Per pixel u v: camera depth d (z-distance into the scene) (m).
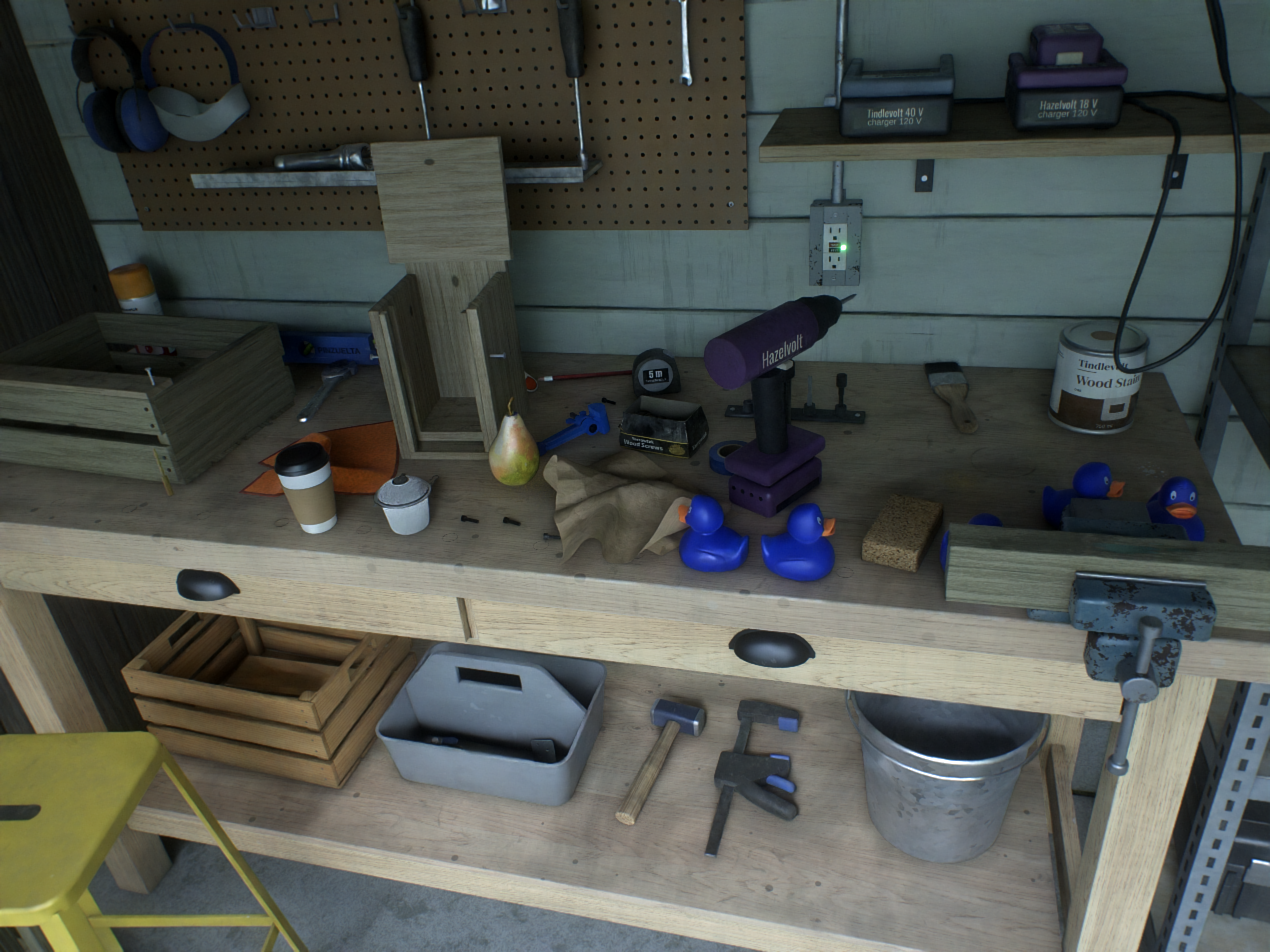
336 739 1.690
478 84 1.458
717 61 1.355
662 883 1.506
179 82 1.584
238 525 1.269
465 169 1.306
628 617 1.196
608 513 1.140
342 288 1.735
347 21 1.461
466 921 1.753
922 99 1.126
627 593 1.103
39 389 1.358
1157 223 1.099
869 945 1.403
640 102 1.410
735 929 1.478
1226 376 1.354
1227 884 1.500
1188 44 1.225
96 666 1.880
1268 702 1.190
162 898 1.848
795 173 1.430
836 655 1.142
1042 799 1.584
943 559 1.049
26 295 1.679
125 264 1.833
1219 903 1.524
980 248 1.416
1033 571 0.881
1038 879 1.460
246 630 2.002
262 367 1.498
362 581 1.204
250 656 1.984
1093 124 1.107
